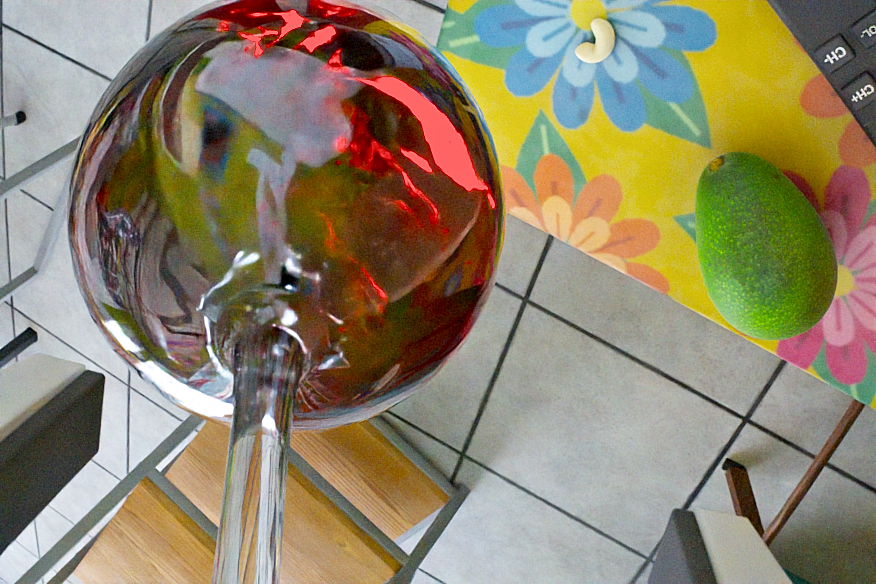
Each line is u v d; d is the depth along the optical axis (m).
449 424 1.825
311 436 1.936
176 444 1.616
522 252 1.544
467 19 0.536
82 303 2.207
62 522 2.895
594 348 1.574
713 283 0.476
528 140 0.558
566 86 0.529
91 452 0.078
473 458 1.842
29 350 2.444
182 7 1.612
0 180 2.126
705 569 0.068
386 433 1.861
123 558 1.721
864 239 0.489
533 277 1.559
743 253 0.457
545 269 1.540
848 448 1.434
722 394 1.499
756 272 0.456
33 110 1.942
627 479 1.685
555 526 1.834
